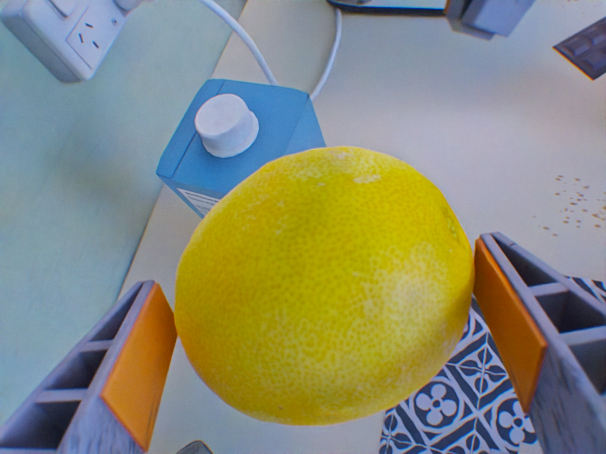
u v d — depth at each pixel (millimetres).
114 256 431
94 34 316
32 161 320
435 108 447
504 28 61
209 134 213
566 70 431
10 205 307
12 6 266
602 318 63
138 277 442
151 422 81
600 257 348
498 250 82
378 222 71
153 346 87
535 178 391
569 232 363
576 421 53
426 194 79
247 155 223
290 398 73
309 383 70
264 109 233
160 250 450
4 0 268
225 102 221
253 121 229
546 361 62
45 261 347
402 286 69
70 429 60
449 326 75
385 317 68
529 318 66
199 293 77
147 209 471
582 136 397
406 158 430
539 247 364
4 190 300
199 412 371
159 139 472
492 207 389
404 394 78
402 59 484
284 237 70
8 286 314
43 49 293
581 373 54
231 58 548
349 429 339
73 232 373
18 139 305
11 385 324
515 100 430
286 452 342
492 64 455
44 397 67
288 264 69
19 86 297
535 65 442
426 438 323
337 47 508
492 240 86
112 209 418
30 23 267
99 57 326
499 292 78
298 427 348
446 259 74
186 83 501
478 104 437
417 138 437
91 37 314
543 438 65
